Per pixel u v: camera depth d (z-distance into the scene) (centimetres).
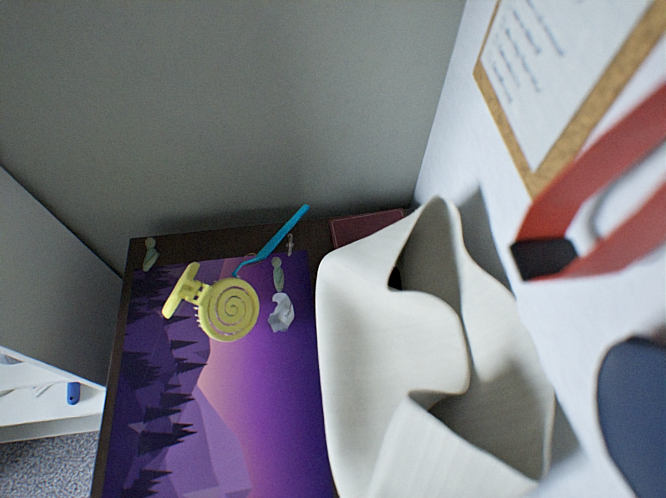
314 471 48.7
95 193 63.2
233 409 52.4
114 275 81.9
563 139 29.5
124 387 53.9
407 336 51.0
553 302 33.9
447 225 46.3
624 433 21.3
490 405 41.2
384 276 42.3
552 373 35.2
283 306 57.3
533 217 25.5
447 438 33.1
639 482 20.3
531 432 35.0
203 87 49.2
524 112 33.6
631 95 23.8
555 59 28.9
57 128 51.8
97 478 48.7
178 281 59.1
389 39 46.7
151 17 41.4
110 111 50.5
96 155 56.5
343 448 45.4
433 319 49.4
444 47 48.5
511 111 35.6
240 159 60.6
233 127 55.1
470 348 46.5
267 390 53.5
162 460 49.4
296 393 53.3
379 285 43.0
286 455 49.6
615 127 18.6
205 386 53.8
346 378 49.6
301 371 54.8
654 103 17.2
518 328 40.1
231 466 49.1
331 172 65.7
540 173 32.8
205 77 48.0
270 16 42.8
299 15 43.0
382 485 37.3
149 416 52.0
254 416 51.9
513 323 40.7
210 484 48.1
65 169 58.1
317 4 42.3
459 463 33.3
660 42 21.5
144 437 50.8
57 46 42.8
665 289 23.0
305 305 59.6
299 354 55.9
